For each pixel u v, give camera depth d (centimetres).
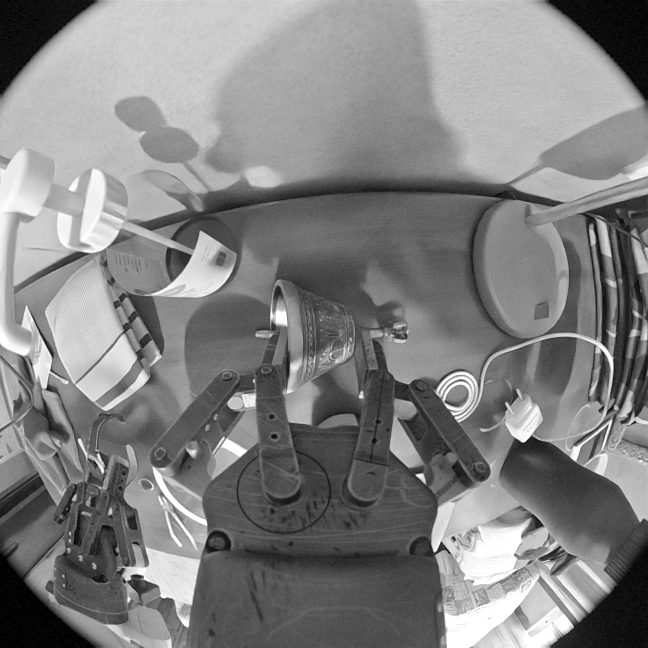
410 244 20.1
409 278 20.3
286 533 5.8
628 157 7.0
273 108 10.4
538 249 17.9
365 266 20.1
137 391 20.3
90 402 20.2
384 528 6.0
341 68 7.8
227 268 16.7
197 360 20.3
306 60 7.2
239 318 20.1
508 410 21.2
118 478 15.0
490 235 18.2
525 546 43.4
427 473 8.7
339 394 20.9
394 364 20.9
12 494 41.2
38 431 16.2
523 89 6.8
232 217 19.4
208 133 11.3
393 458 8.3
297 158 16.4
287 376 13.7
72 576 5.2
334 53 6.8
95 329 15.0
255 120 11.2
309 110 11.1
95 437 15.3
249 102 9.6
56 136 5.5
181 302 19.8
